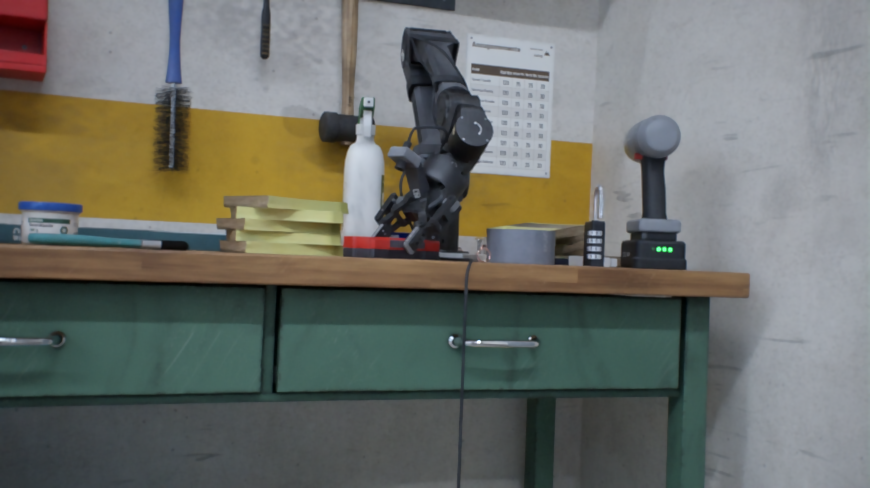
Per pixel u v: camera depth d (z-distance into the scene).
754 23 1.869
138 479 1.990
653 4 2.150
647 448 2.107
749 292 1.737
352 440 2.141
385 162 2.162
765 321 1.809
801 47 1.761
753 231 1.846
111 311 1.414
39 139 1.922
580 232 1.976
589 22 2.333
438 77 1.785
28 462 1.921
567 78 2.315
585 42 2.330
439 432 2.211
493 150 2.248
